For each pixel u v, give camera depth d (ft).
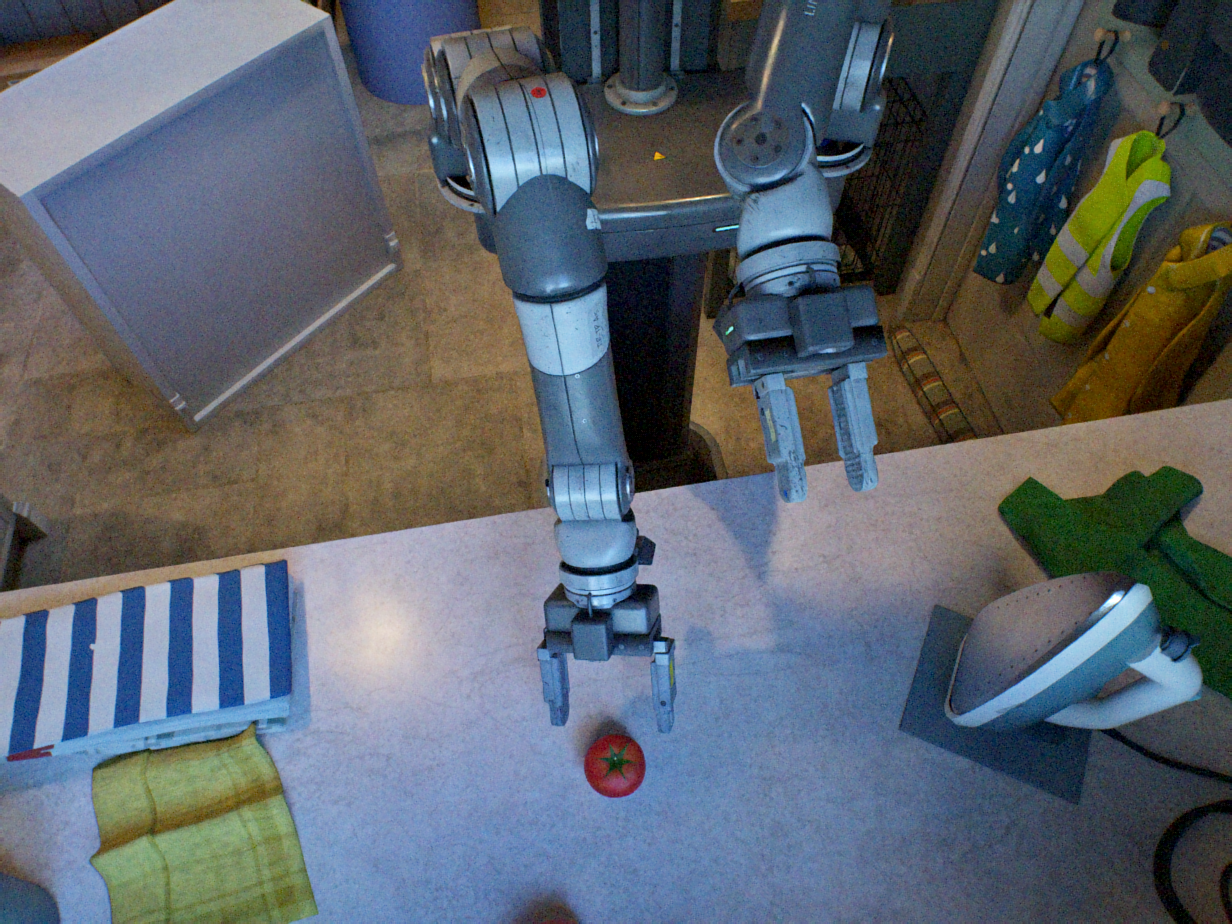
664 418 5.494
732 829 2.601
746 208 1.802
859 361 1.830
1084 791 2.654
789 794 2.656
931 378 7.084
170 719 2.686
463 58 2.204
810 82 1.783
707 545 3.134
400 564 3.092
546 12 3.213
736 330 1.798
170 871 2.520
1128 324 4.854
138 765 2.659
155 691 2.686
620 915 2.472
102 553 6.486
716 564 3.092
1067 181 5.549
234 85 5.805
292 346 7.511
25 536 6.519
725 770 2.697
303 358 7.539
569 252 1.901
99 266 5.705
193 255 6.264
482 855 2.561
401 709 2.803
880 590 3.035
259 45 5.839
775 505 3.226
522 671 2.875
